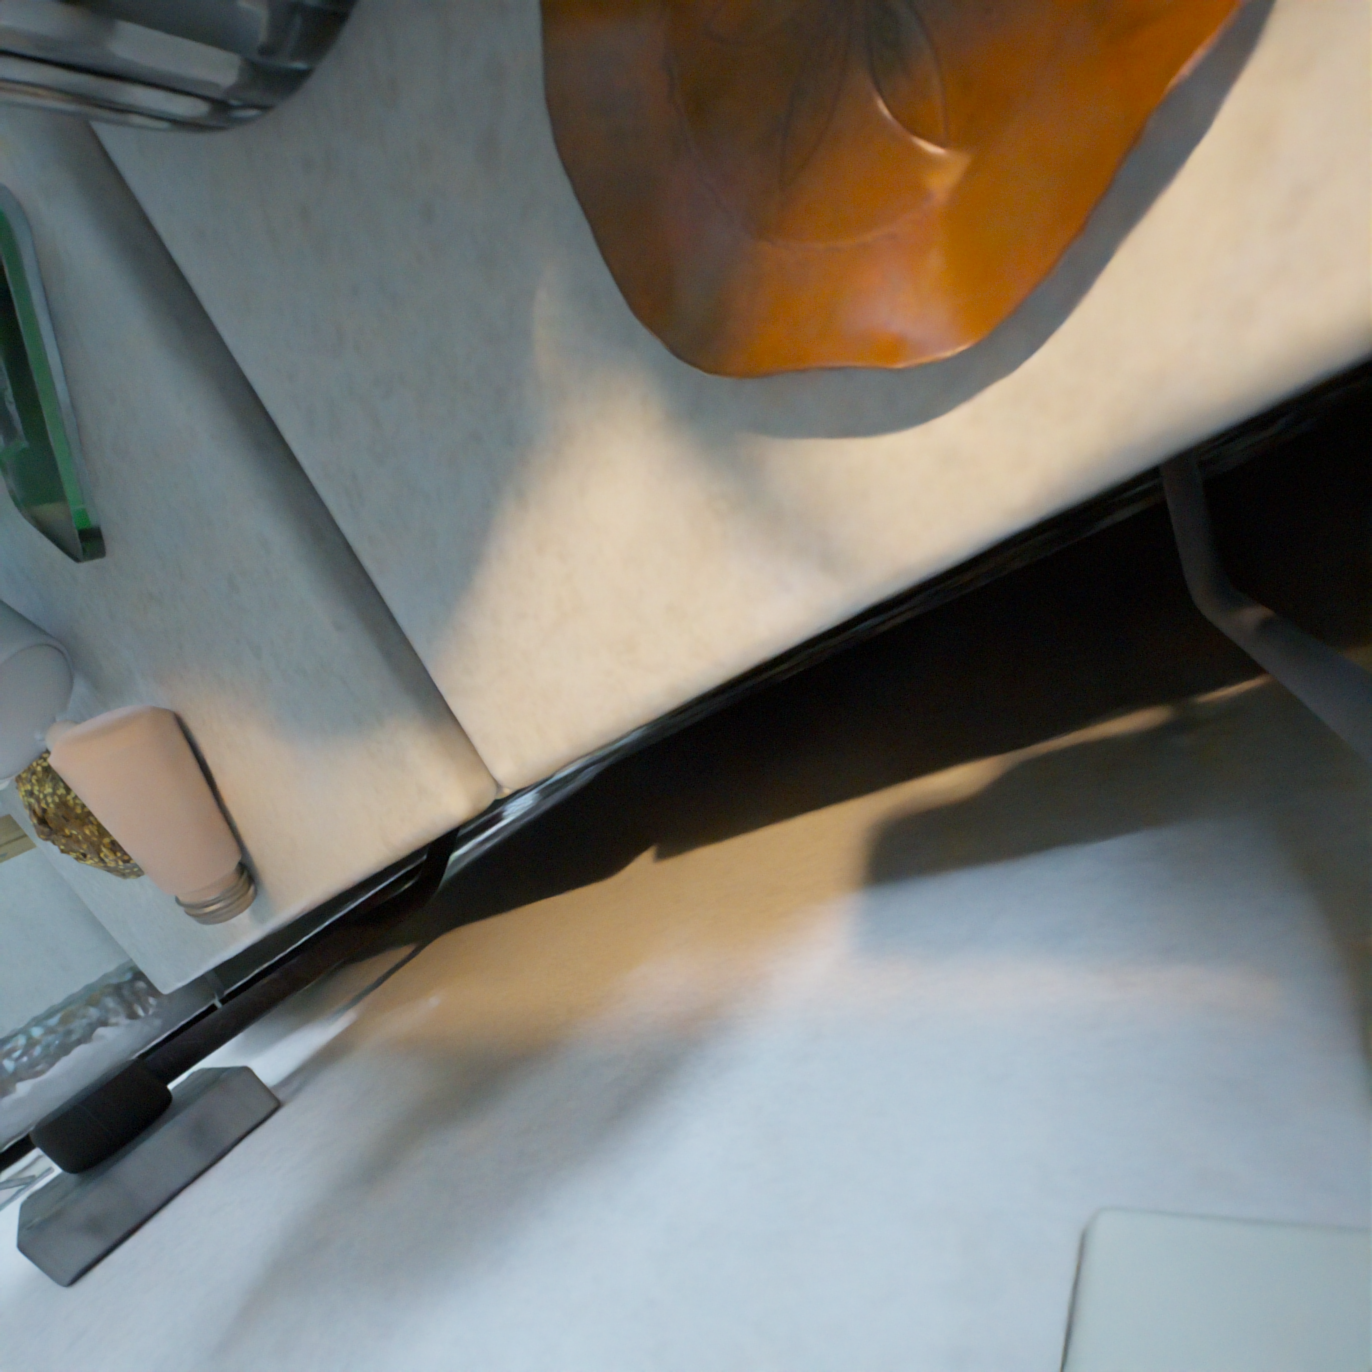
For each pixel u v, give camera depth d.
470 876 0.809
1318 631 0.189
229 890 0.341
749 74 0.086
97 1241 0.278
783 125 0.088
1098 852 0.152
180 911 0.484
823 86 0.083
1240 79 0.066
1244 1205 0.073
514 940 0.388
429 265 0.126
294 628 0.218
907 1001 0.143
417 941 0.583
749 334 0.101
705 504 0.128
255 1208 0.237
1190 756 0.167
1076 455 0.094
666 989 0.216
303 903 0.350
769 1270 0.102
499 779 0.210
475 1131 0.198
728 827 0.356
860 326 0.093
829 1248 0.100
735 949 0.214
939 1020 0.132
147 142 0.140
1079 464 0.095
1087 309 0.084
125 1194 0.288
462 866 0.986
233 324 0.158
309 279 0.141
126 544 0.243
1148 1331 0.061
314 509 0.202
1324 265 0.071
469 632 0.179
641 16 0.087
